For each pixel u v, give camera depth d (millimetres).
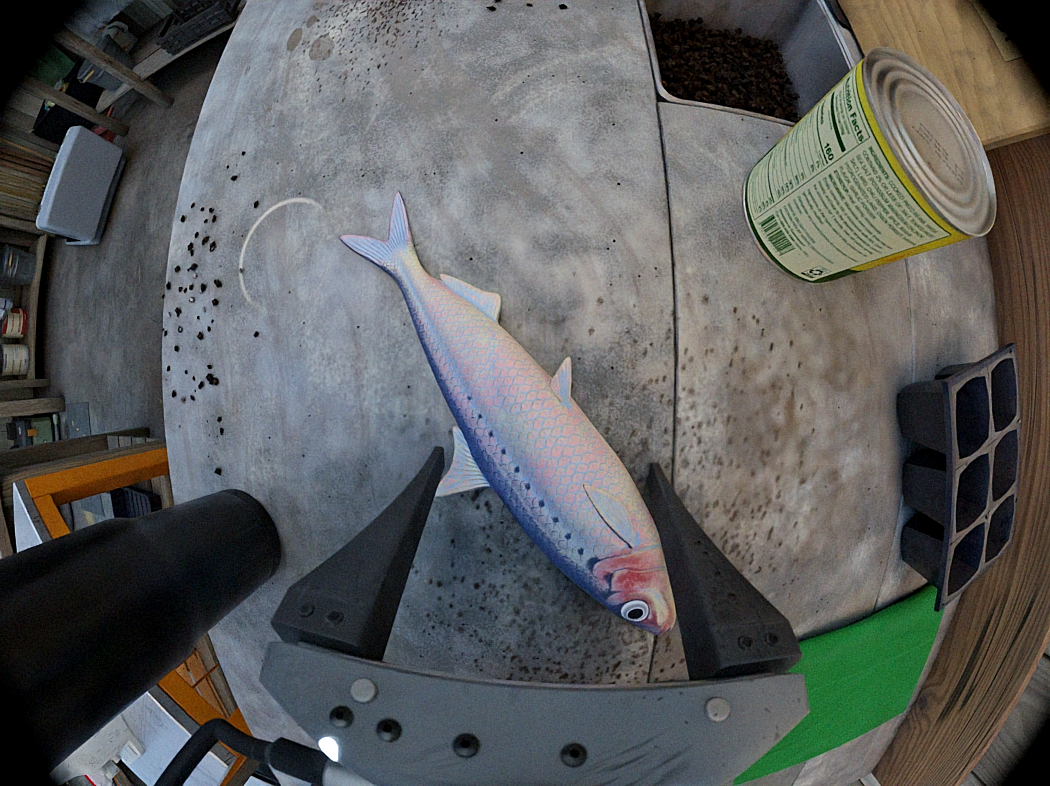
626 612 150
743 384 176
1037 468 124
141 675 77
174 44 736
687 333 175
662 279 174
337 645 81
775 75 232
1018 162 100
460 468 169
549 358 179
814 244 134
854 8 130
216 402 188
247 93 172
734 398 177
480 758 55
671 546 127
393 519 121
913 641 181
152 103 1000
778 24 198
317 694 61
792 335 173
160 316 1071
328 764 56
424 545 188
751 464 179
